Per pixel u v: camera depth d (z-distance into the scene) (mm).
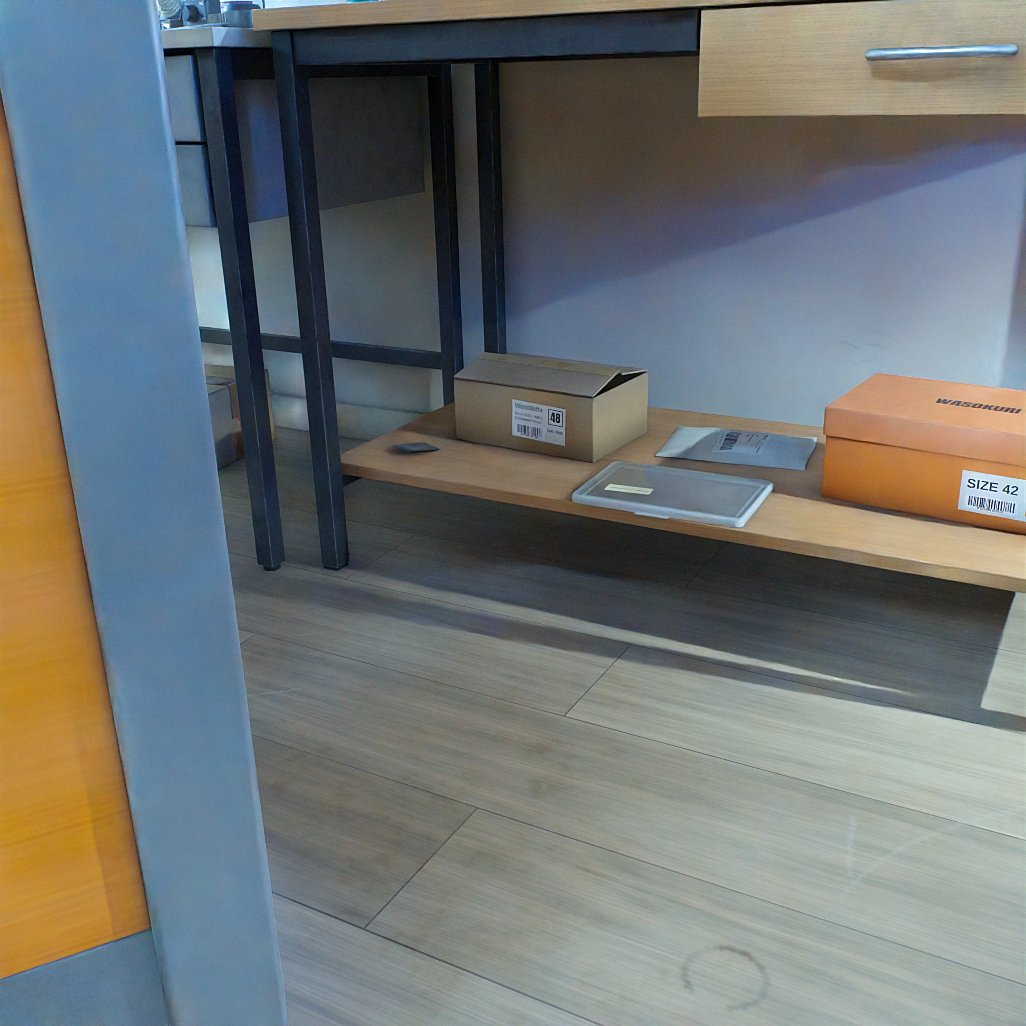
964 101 1035
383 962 916
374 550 1718
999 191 1553
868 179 1631
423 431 1747
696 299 1820
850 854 1026
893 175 1613
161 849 615
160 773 601
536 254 1934
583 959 913
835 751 1182
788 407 1804
